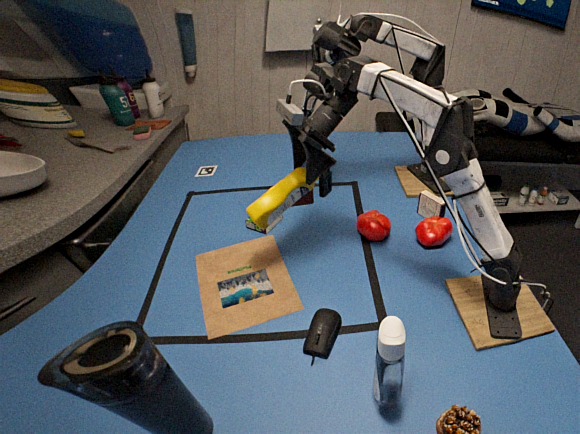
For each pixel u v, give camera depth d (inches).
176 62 59.73
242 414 18.14
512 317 29.50
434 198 39.22
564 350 28.49
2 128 35.53
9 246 21.31
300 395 20.74
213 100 70.01
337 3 68.57
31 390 15.91
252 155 45.62
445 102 21.56
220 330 22.74
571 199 110.33
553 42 94.68
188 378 18.59
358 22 28.63
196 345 20.94
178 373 18.56
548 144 92.50
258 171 42.36
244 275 27.91
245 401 18.99
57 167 30.74
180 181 37.03
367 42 77.84
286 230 34.13
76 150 34.51
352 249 33.93
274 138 51.26
